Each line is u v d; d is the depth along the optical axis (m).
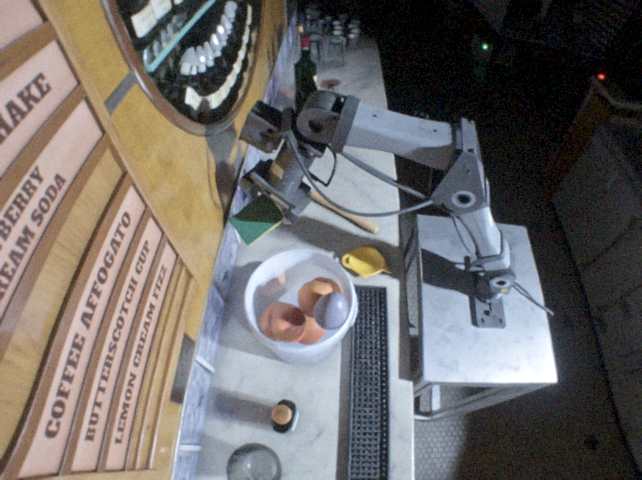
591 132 1.695
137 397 0.349
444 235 0.850
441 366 0.663
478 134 2.660
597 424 1.372
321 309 0.546
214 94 0.649
